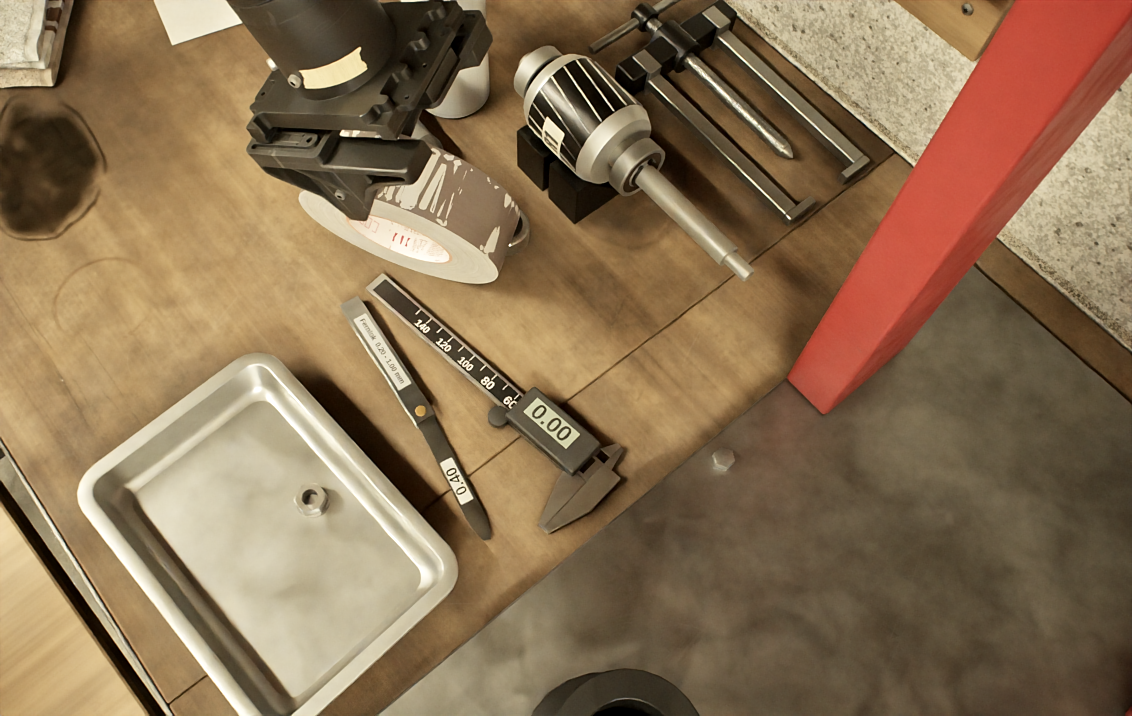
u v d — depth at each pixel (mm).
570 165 634
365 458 568
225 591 556
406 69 440
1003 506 586
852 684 538
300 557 566
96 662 562
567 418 597
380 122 434
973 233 433
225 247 659
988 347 632
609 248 670
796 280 663
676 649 542
